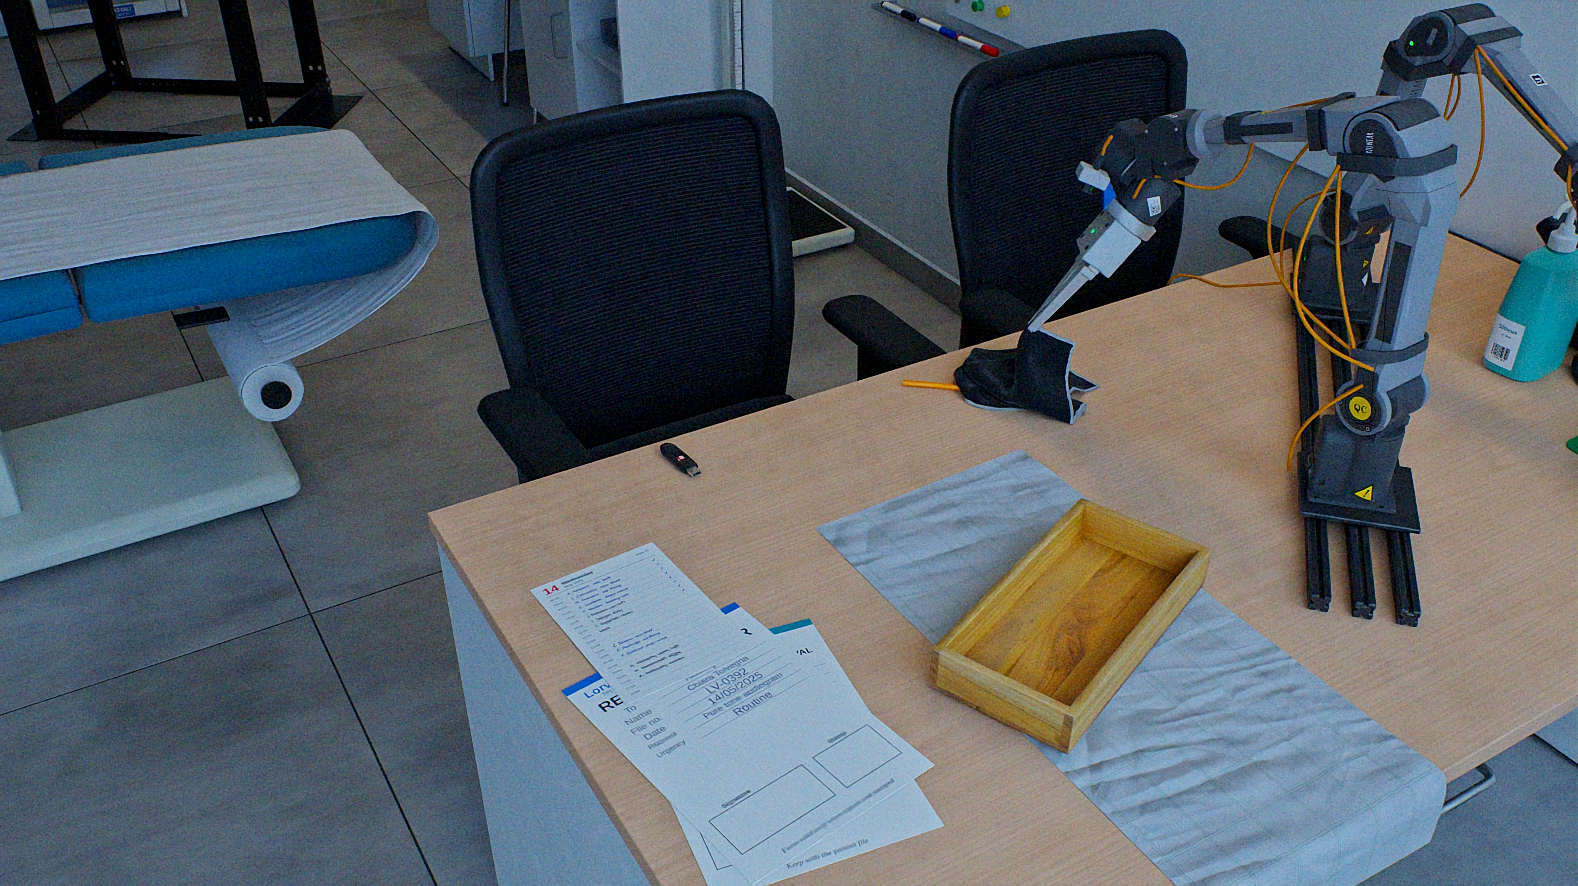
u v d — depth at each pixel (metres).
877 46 3.543
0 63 5.224
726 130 2.122
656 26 3.793
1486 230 2.173
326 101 4.861
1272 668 1.362
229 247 2.469
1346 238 1.874
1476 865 2.092
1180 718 1.304
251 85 4.377
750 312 2.242
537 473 1.790
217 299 2.474
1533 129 2.057
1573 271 1.750
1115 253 1.667
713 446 1.691
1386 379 1.453
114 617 2.562
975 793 1.228
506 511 1.578
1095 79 2.357
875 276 3.737
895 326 2.119
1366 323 1.910
